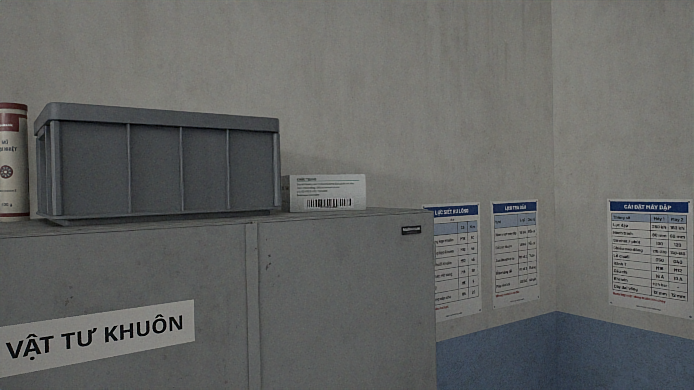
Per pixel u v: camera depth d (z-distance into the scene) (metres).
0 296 0.687
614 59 1.938
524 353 2.046
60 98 1.121
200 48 1.299
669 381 1.801
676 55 1.759
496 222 1.945
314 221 0.968
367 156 1.601
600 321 2.008
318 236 0.973
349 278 1.013
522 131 2.043
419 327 1.119
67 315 0.732
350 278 1.015
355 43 1.576
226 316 0.868
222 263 0.864
